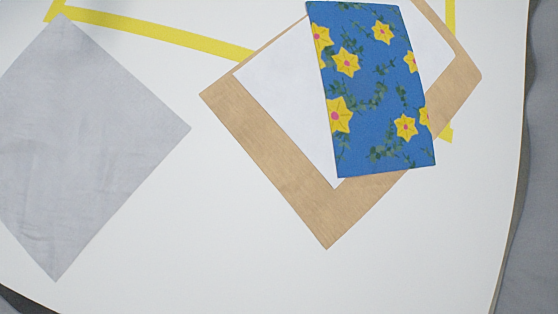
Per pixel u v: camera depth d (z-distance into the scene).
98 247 0.378
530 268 0.328
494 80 0.403
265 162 0.387
